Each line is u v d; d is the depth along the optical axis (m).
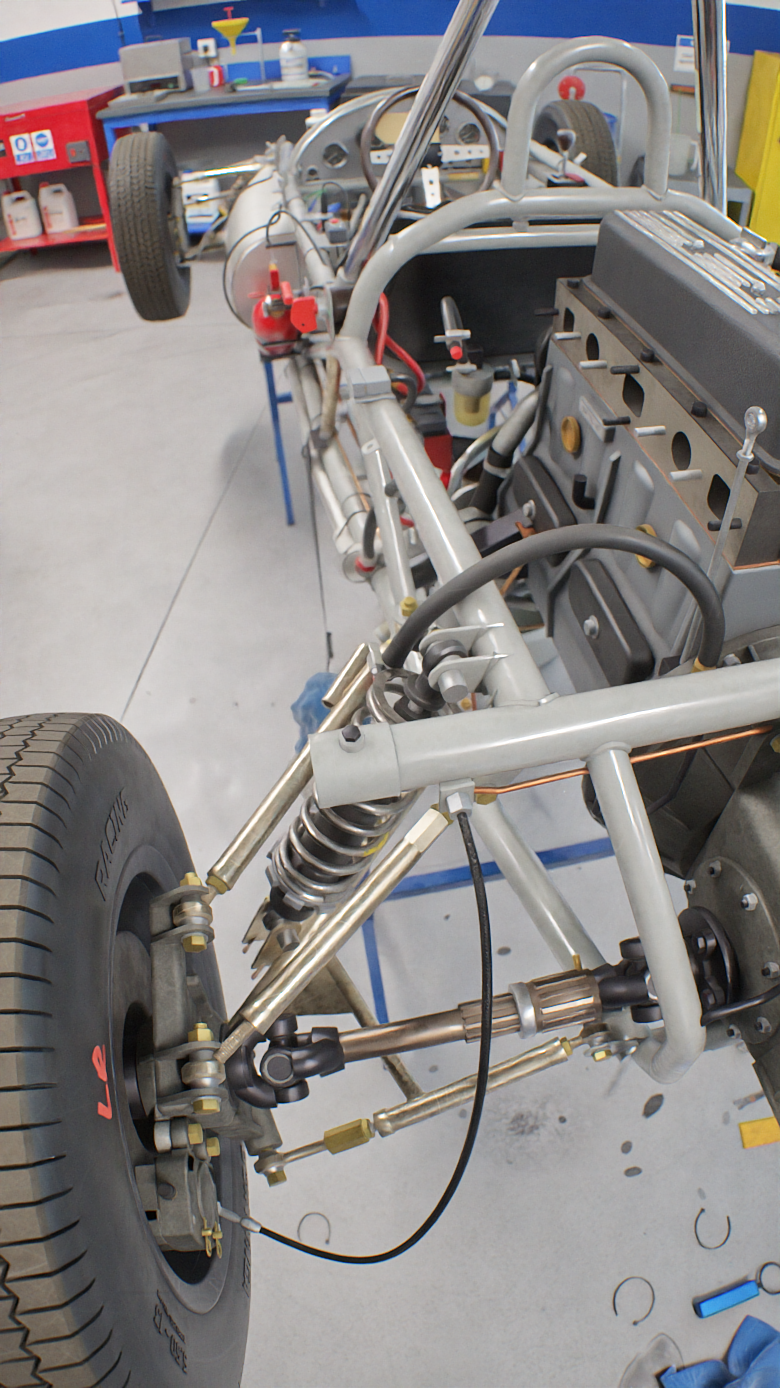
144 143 1.812
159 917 0.521
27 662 1.994
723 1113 1.186
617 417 0.674
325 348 1.065
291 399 2.181
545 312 0.778
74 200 4.202
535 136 2.133
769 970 0.514
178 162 3.977
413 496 0.667
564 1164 1.161
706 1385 0.904
